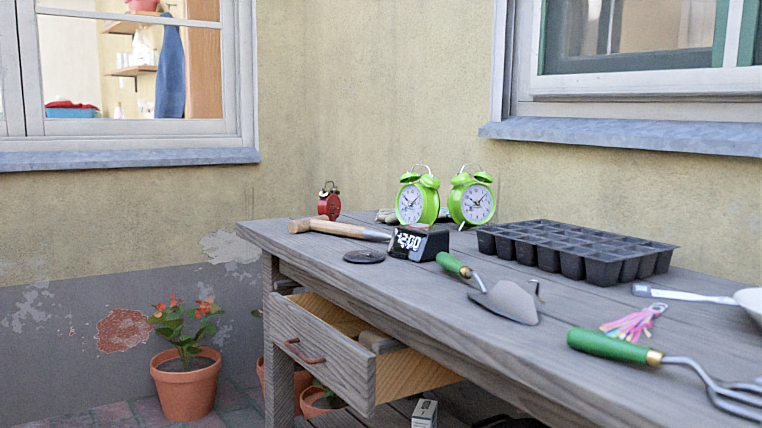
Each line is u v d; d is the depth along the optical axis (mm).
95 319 2229
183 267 2375
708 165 1140
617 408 623
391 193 2043
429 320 883
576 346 746
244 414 2240
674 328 837
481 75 1633
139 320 2314
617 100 1350
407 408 1757
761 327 811
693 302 953
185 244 2365
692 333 819
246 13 2396
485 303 920
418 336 1029
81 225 2156
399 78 1951
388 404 1788
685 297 969
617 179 1307
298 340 1304
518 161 1545
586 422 744
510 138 1513
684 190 1183
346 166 2283
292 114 2523
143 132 2291
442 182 1809
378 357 1106
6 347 2087
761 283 1078
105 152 2183
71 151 2135
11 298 2073
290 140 2536
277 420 1577
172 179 2301
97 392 2272
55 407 2201
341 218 1621
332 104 2335
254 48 2417
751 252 1088
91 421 2174
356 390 1110
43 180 2071
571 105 1455
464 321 851
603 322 856
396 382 1137
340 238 1375
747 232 1091
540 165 1485
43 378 2165
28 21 2042
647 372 695
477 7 1625
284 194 2558
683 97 1223
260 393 2406
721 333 823
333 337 1170
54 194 2095
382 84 2036
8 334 2085
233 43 2422
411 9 1869
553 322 853
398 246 1214
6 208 2025
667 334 814
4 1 1998
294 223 1408
